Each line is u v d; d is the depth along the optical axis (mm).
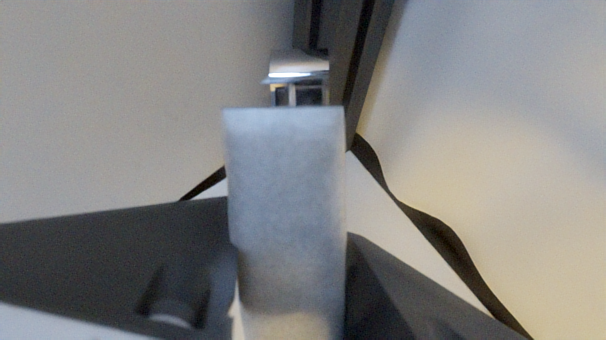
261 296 82
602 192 167
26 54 139
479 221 251
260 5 200
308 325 85
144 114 199
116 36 159
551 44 148
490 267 256
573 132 169
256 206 75
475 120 194
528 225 212
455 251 1235
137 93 186
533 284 228
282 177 73
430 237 1248
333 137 71
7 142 161
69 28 143
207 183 1155
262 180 73
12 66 139
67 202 208
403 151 253
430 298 85
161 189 255
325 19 179
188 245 72
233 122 71
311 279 80
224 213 94
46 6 133
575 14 136
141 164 224
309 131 71
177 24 175
